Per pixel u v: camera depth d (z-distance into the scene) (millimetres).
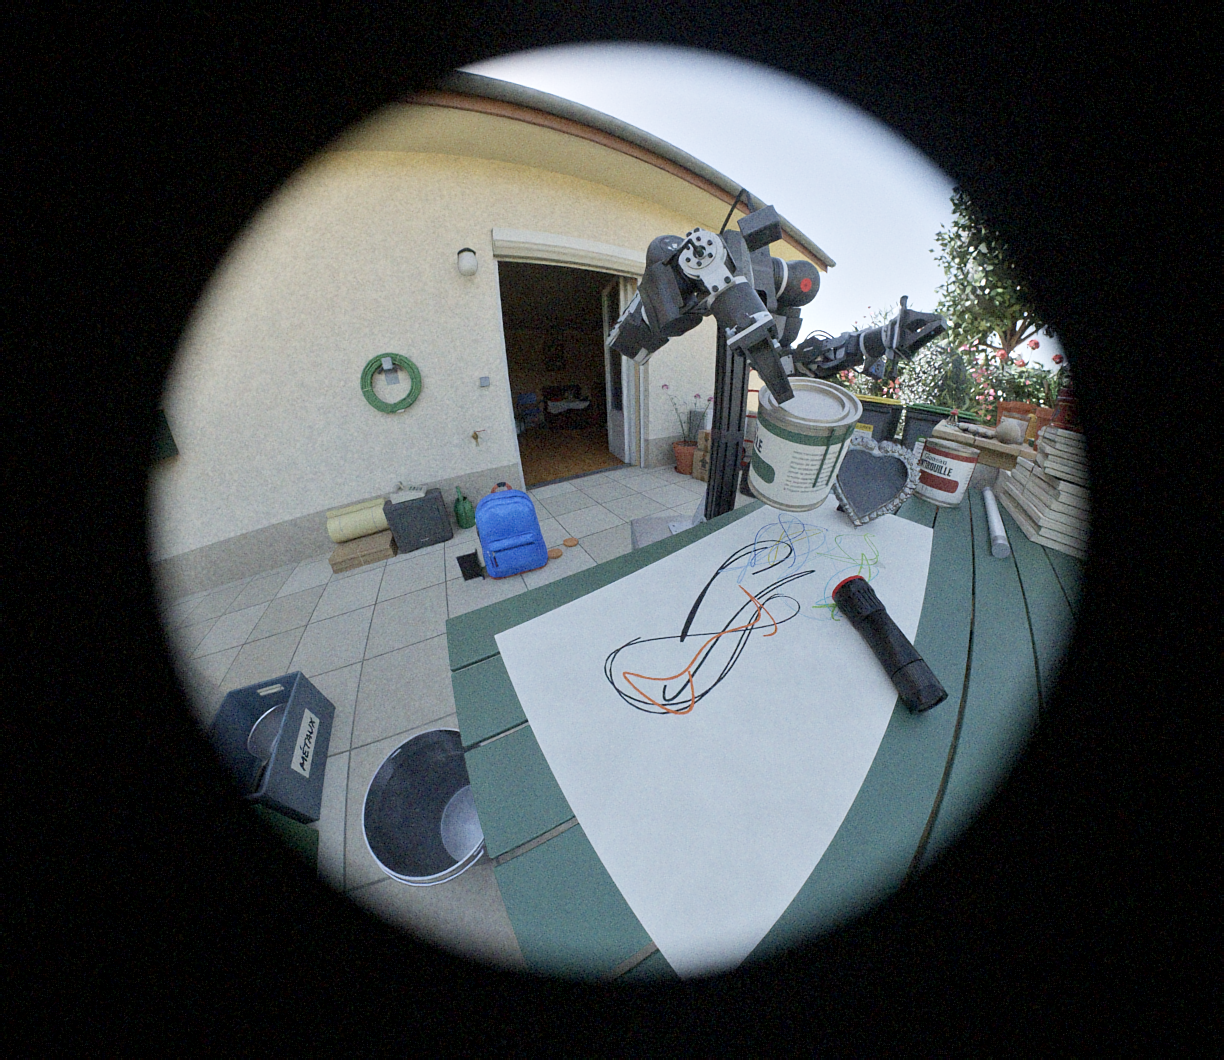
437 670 895
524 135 1063
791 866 78
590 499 2338
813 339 506
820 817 95
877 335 372
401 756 439
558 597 273
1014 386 660
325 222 927
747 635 217
